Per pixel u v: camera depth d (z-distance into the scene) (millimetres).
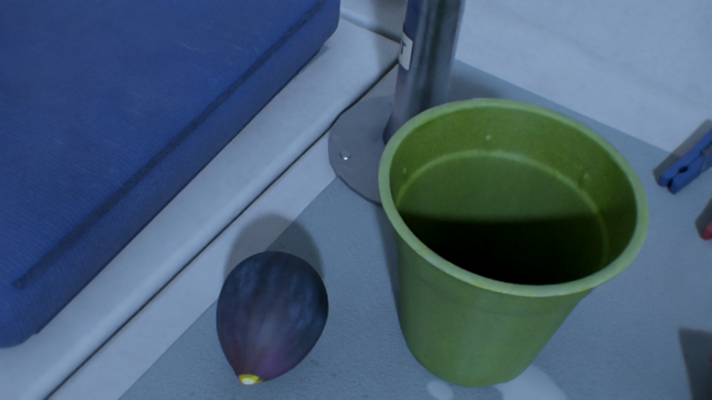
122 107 508
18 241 442
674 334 495
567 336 489
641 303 508
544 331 418
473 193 472
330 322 483
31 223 450
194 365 459
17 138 484
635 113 619
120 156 484
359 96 620
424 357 457
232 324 429
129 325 475
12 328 438
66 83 516
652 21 628
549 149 448
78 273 465
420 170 445
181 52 544
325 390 455
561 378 471
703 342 493
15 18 550
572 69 647
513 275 496
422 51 501
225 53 548
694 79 628
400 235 381
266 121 587
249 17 574
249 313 426
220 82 534
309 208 537
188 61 539
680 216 555
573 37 666
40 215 454
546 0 666
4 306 428
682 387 473
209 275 500
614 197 424
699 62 621
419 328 440
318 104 602
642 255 532
